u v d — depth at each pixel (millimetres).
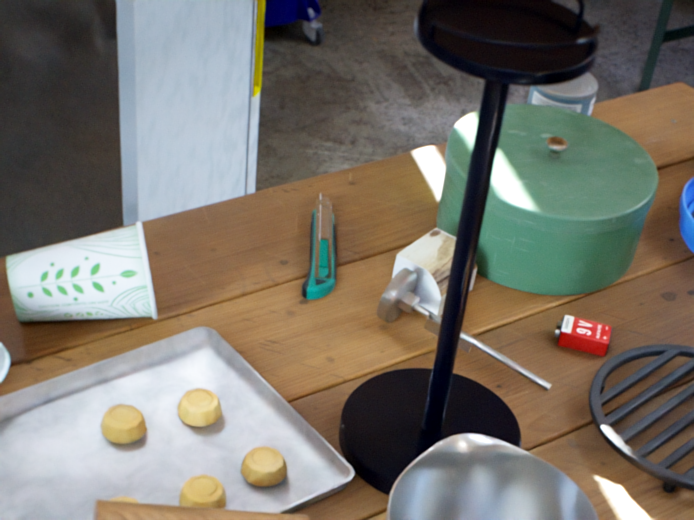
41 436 968
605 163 1202
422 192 1287
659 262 1257
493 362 1112
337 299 1144
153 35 1403
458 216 1185
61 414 987
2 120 1461
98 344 1057
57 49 1384
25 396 986
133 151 1449
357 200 1260
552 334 1152
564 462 1034
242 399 1028
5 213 1550
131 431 971
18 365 1026
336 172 1291
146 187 1506
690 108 1493
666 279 1238
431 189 1293
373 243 1213
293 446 998
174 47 1476
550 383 1102
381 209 1255
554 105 1310
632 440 1065
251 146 1900
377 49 3102
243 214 1217
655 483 1032
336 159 2726
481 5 801
